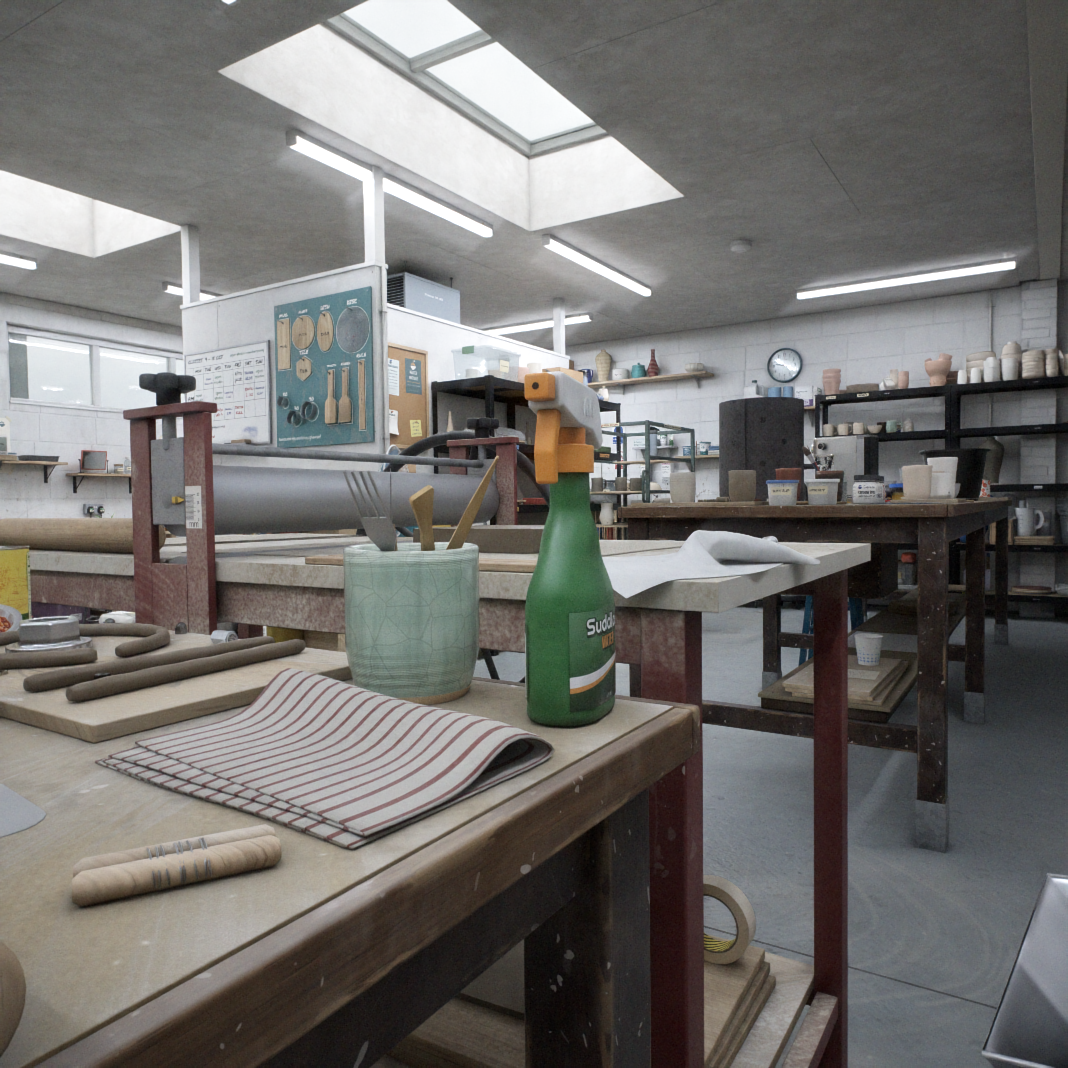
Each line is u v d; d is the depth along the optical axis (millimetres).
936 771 2120
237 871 312
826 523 2258
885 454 6936
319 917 282
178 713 540
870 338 6967
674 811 662
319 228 4851
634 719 534
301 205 4478
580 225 4856
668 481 7903
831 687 1155
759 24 2833
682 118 3519
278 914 284
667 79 3193
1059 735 3146
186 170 3995
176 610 984
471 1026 1011
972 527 2814
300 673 541
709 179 4188
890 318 6877
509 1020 1022
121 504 6975
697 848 679
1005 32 2900
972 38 2936
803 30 2872
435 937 326
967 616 3332
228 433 4588
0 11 2703
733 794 2557
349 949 286
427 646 569
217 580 960
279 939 268
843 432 6703
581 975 532
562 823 411
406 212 4605
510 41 2918
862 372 7011
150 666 649
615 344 8266
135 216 5095
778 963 1220
